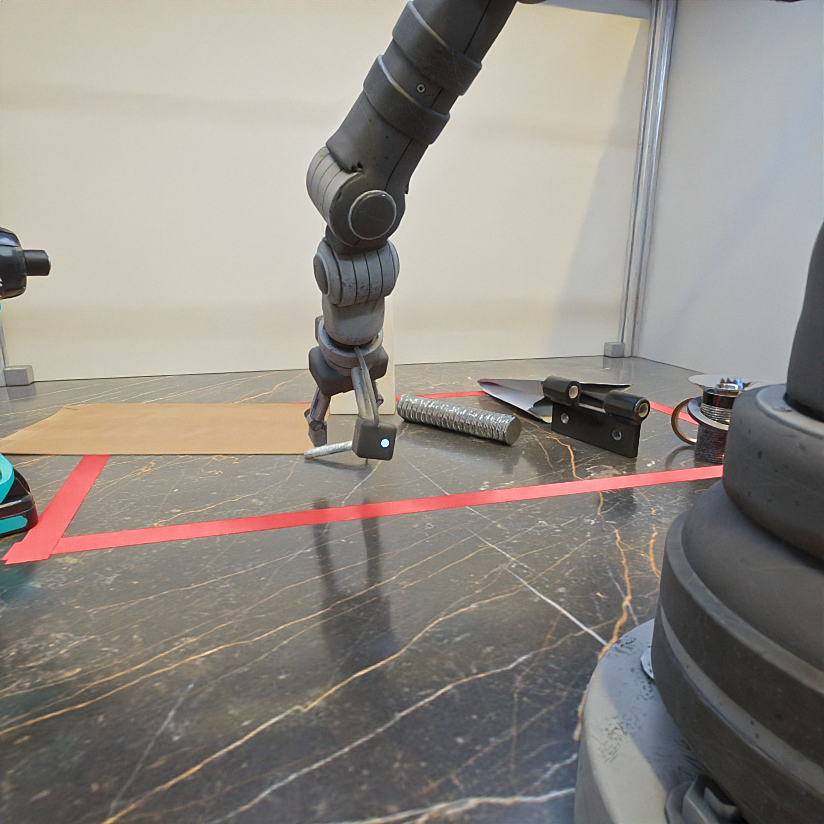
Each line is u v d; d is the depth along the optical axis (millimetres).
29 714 242
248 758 222
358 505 448
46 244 841
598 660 277
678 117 992
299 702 250
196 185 875
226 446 580
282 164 900
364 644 288
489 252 1031
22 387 843
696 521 162
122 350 905
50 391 819
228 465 533
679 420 690
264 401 770
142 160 847
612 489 483
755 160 851
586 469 528
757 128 844
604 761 167
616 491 478
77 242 851
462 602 323
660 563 366
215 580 344
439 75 256
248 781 212
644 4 993
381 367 430
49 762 220
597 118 1022
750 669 125
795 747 118
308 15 858
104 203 848
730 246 905
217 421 656
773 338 842
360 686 259
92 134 822
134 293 889
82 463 535
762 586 129
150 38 811
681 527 177
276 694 254
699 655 141
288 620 306
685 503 456
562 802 205
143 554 373
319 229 940
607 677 200
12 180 810
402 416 678
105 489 477
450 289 1028
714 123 919
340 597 327
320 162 304
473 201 999
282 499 459
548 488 483
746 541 139
